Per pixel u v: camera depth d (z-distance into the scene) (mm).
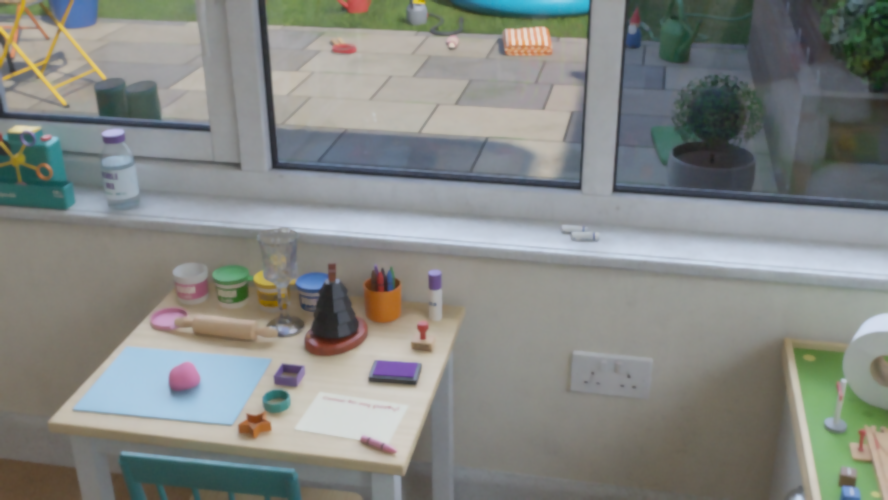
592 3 1741
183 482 1430
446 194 1948
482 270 1866
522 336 1908
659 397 1904
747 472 1934
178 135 2034
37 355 2169
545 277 1846
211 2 1892
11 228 2042
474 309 1904
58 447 2251
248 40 1897
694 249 1807
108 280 2047
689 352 1851
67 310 2101
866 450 1498
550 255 1803
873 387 1599
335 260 1920
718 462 1938
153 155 2066
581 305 1855
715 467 1944
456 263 1870
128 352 1738
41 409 2233
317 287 1823
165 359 1717
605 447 1976
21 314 2131
